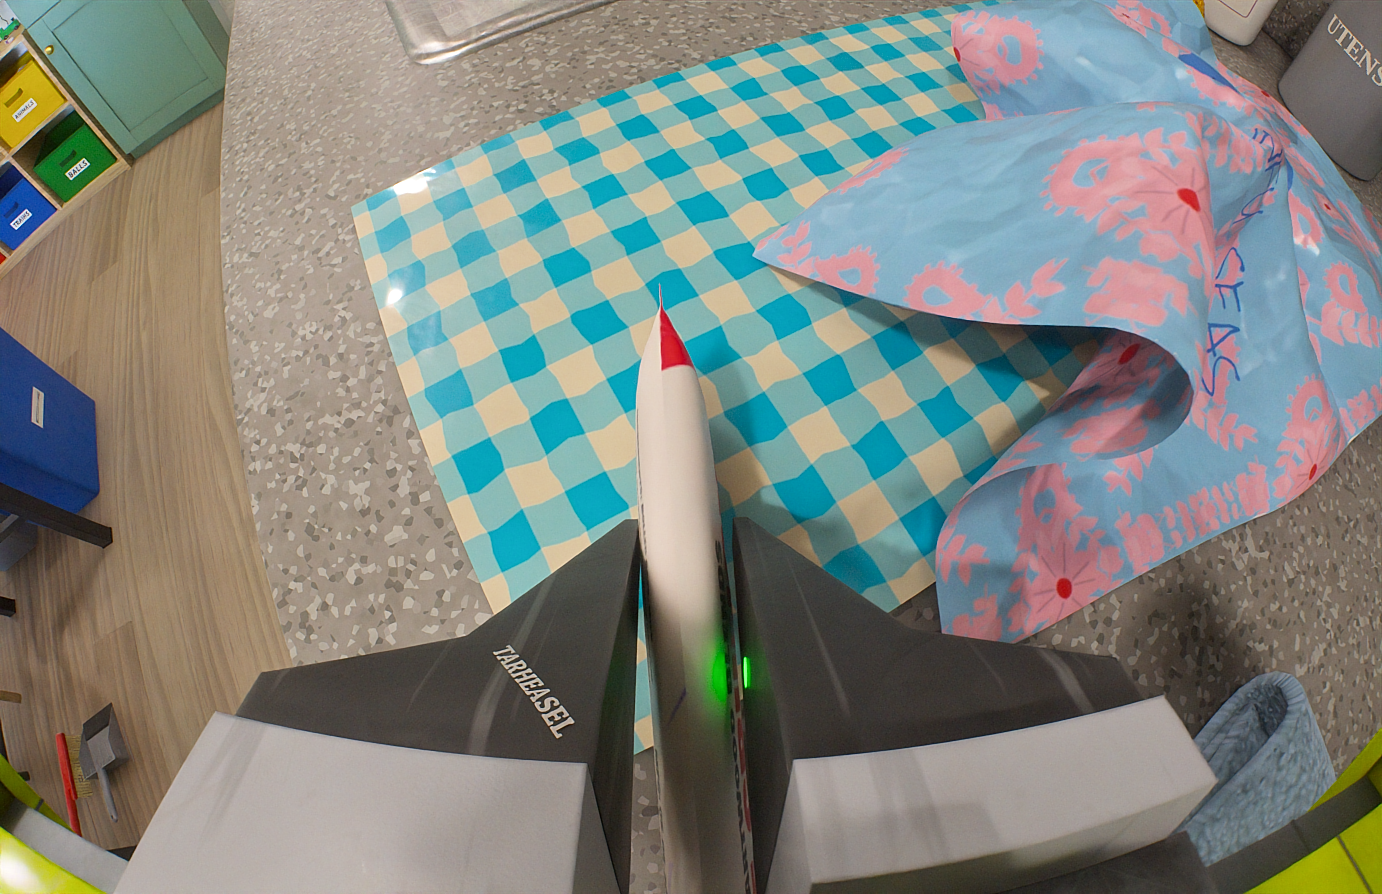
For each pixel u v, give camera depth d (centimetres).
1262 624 11.4
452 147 18.2
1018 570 11.8
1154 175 8.0
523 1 21.5
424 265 16.2
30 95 111.5
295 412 14.7
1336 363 13.1
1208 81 11.1
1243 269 12.0
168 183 153.5
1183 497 12.7
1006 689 5.1
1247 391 12.8
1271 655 11.0
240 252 17.2
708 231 16.2
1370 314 12.0
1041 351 14.5
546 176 17.3
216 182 149.9
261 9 25.1
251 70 22.1
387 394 14.8
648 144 17.7
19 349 92.8
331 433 14.4
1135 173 8.3
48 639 96.0
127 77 134.7
